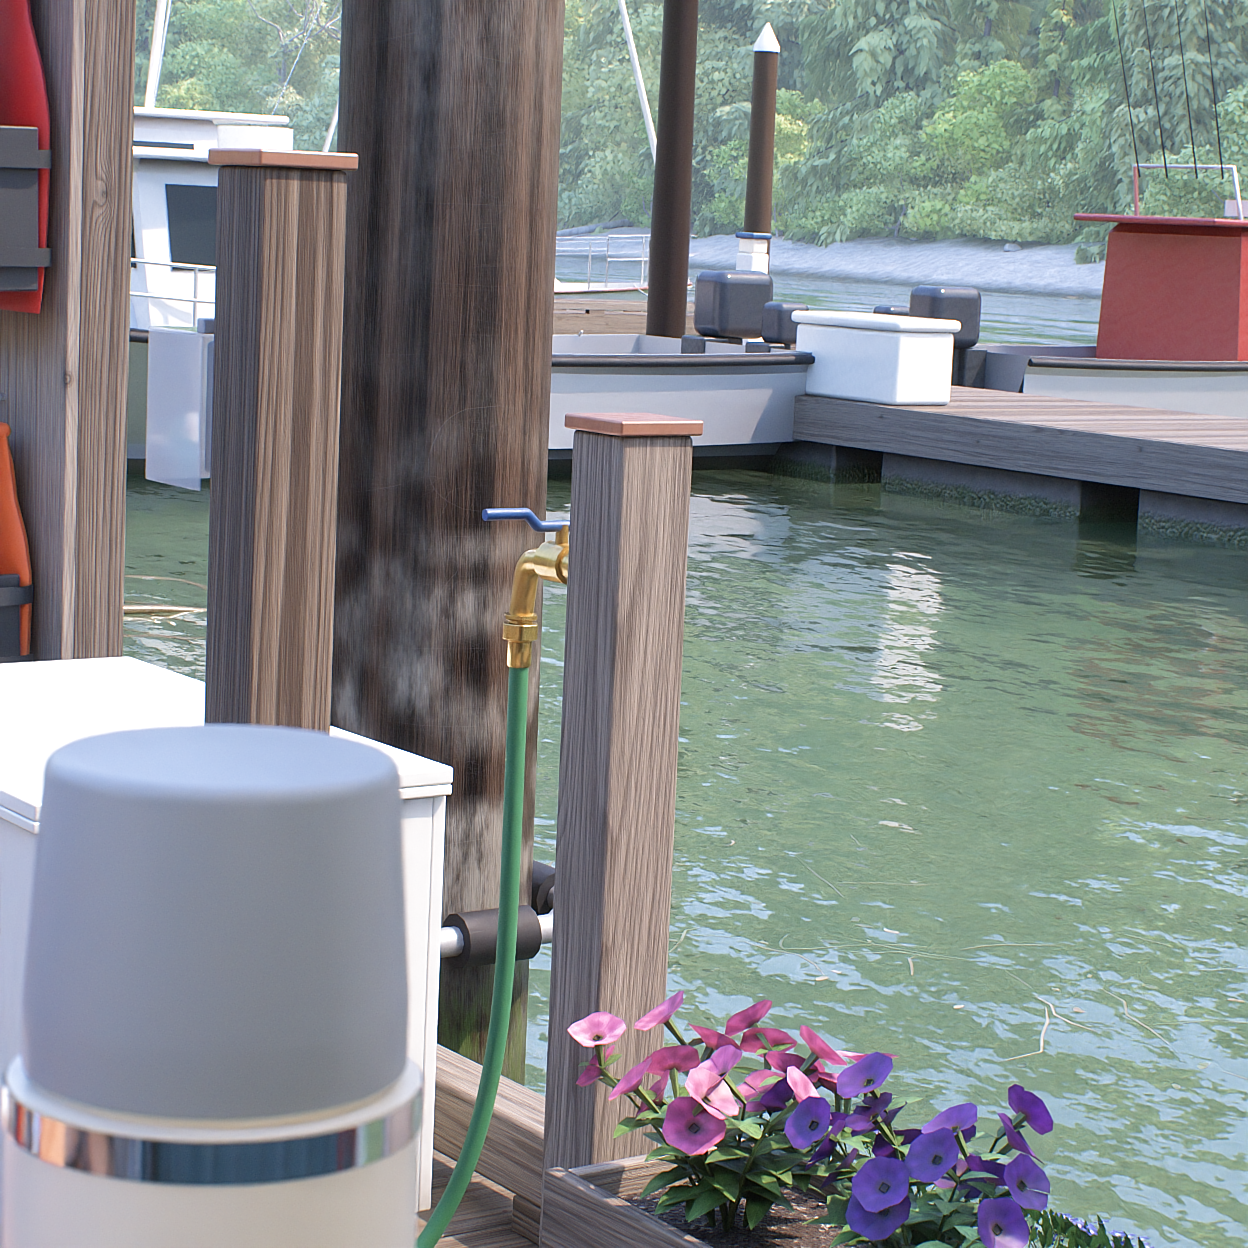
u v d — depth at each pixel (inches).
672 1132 101.55
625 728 111.02
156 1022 23.50
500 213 157.10
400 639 159.49
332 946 23.88
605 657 110.59
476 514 159.01
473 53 155.18
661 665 111.61
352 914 24.02
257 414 99.85
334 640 161.97
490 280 157.40
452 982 162.43
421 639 159.29
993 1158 99.58
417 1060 130.17
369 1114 24.28
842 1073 100.43
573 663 112.39
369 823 24.15
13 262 153.14
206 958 23.45
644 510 110.09
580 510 111.53
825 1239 105.02
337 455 101.91
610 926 111.95
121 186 155.71
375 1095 24.68
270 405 100.04
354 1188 24.16
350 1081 24.15
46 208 154.27
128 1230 23.64
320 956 23.80
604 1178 109.14
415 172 156.02
